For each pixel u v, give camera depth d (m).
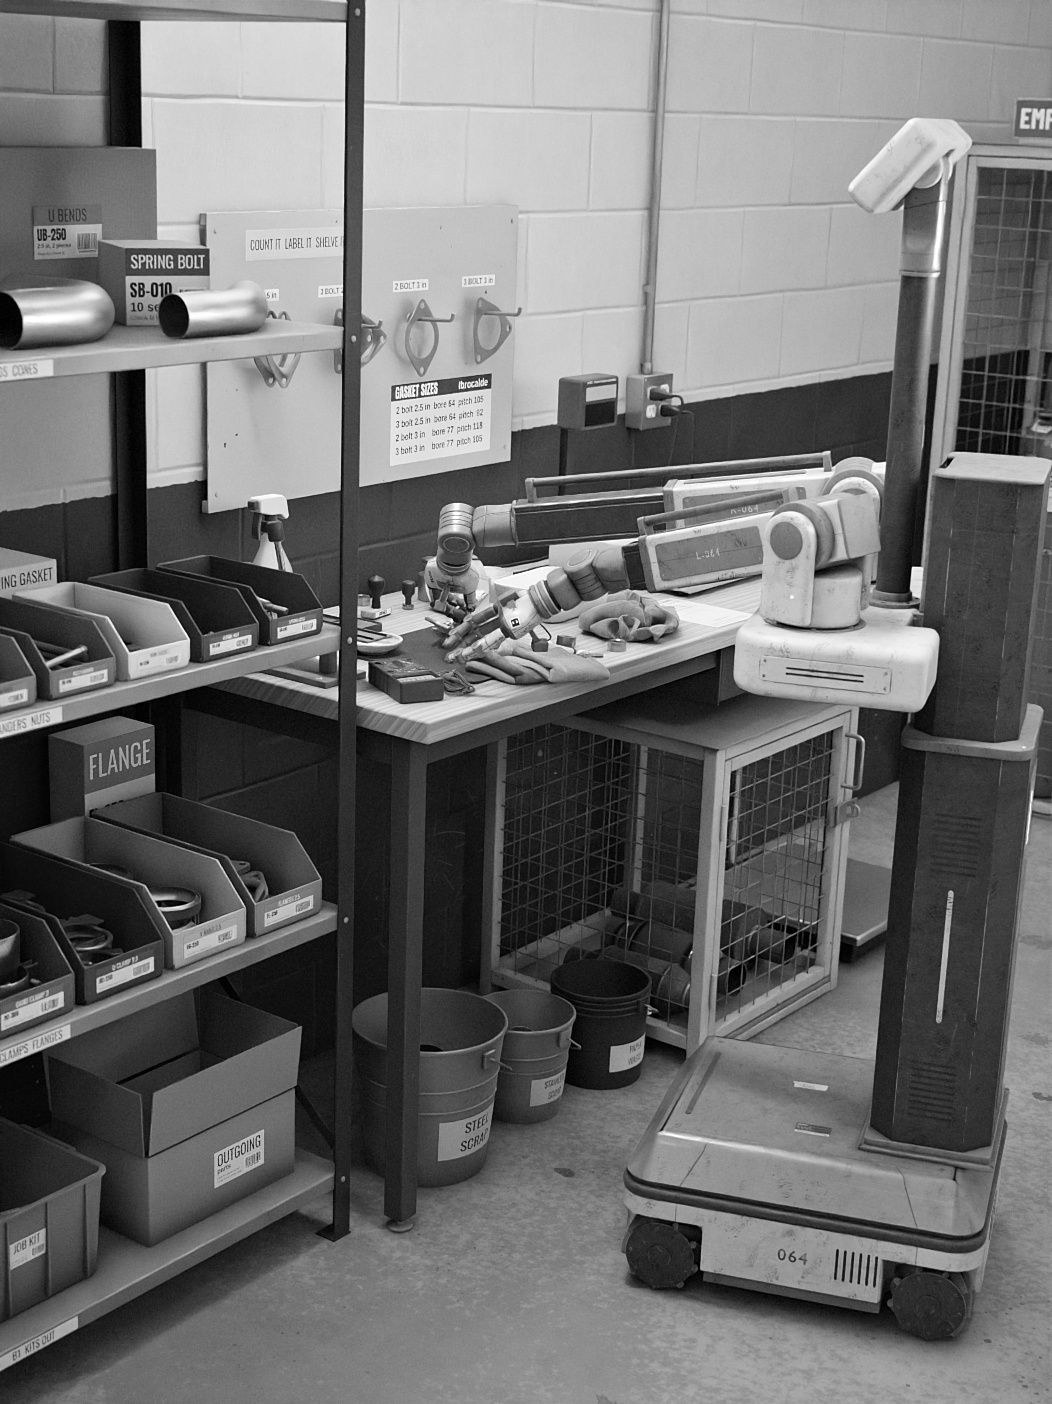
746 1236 3.307
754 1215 3.292
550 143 4.213
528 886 4.529
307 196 3.702
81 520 3.436
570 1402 3.095
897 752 5.996
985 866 3.154
